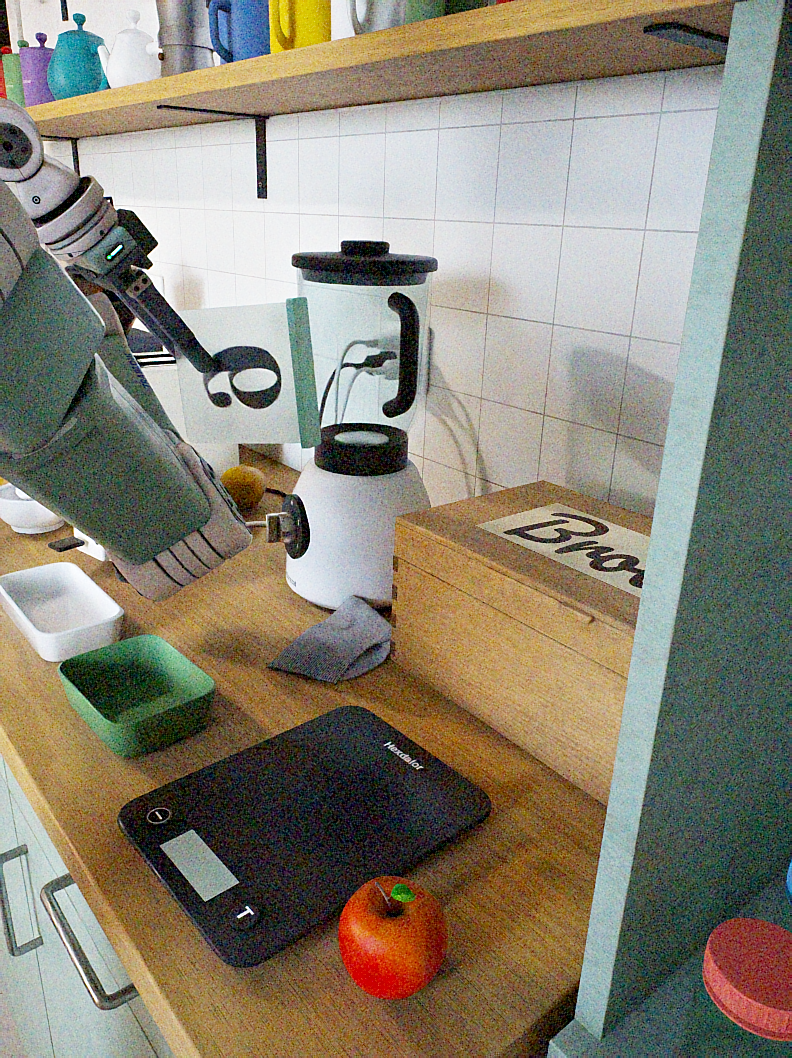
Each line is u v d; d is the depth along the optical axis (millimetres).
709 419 313
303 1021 442
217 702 722
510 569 643
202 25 1149
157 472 381
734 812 460
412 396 772
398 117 1003
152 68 1283
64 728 679
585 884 539
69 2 1695
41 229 644
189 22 1137
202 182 1407
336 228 1144
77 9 1672
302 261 782
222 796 581
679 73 728
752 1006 374
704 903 474
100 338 324
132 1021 634
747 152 281
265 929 476
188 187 1449
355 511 845
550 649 623
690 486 325
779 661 434
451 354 1017
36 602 876
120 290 678
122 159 1635
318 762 620
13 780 826
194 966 472
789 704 464
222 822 557
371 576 864
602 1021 431
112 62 1277
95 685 726
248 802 576
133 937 489
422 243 1016
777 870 547
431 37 681
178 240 1520
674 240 756
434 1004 454
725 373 309
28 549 1022
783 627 423
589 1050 432
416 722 703
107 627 787
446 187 965
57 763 637
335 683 753
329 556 860
